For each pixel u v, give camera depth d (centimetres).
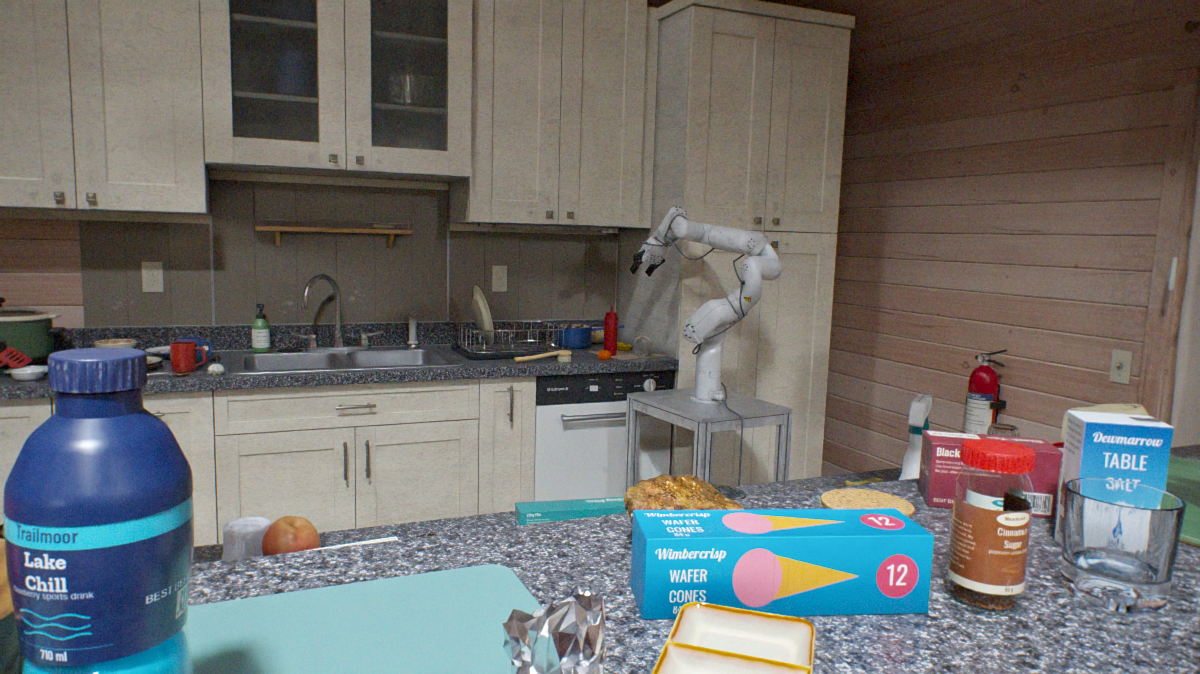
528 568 72.2
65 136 262.6
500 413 307.3
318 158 290.4
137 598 38.4
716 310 280.7
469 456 303.9
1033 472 89.1
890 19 348.7
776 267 281.5
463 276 354.5
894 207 379.6
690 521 66.3
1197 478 105.0
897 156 376.5
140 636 38.9
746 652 57.3
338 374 277.9
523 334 353.6
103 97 265.5
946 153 350.4
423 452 297.6
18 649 46.4
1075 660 58.7
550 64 322.2
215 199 312.7
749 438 350.2
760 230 341.2
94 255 299.5
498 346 333.8
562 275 372.4
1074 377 298.9
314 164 290.2
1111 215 284.7
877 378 392.0
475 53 310.2
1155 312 270.2
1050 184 305.8
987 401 322.9
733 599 63.6
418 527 135.9
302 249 327.3
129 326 306.6
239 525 121.5
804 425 361.8
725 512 68.7
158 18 269.0
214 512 271.5
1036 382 313.3
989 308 332.2
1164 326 267.7
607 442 326.0
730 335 340.5
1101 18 286.2
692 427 275.8
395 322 345.3
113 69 265.9
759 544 63.3
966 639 61.4
